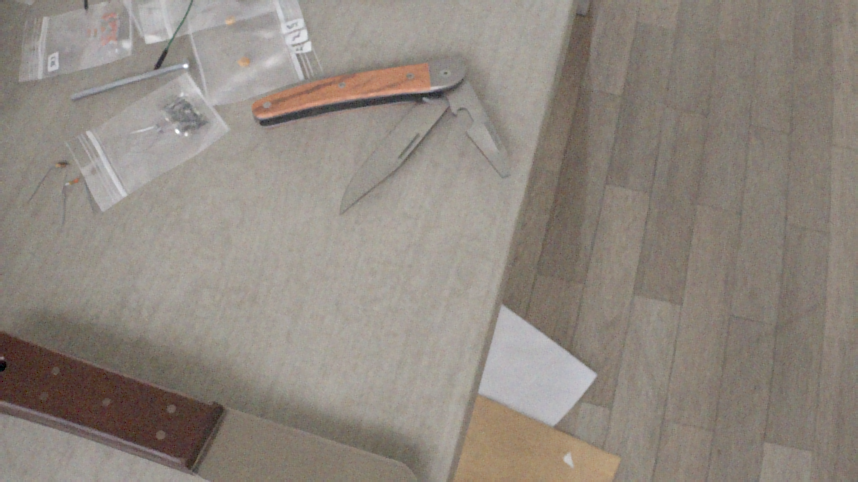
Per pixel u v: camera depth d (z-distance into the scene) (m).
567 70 1.466
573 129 1.405
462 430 0.399
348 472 0.375
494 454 1.144
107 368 0.391
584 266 1.284
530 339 1.228
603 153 1.382
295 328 0.421
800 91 1.440
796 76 1.457
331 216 0.451
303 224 0.449
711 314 1.241
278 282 0.433
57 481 0.384
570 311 1.249
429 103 0.478
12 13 0.535
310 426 0.397
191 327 0.422
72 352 0.416
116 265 0.440
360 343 0.416
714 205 1.331
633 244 1.300
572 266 1.284
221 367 0.411
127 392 0.385
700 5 1.540
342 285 0.432
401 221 0.449
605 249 1.297
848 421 1.154
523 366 1.209
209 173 0.466
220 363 0.412
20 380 0.388
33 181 0.467
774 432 1.151
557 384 1.195
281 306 0.427
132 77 0.496
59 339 0.420
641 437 1.155
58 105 0.494
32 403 0.382
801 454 1.134
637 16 1.527
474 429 1.162
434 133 0.476
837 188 1.342
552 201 1.339
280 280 0.434
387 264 0.437
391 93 0.474
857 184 1.346
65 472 0.386
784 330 1.225
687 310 1.245
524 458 1.141
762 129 1.401
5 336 0.399
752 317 1.237
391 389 0.405
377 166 0.458
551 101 0.508
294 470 0.376
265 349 0.416
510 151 0.469
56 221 0.454
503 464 1.137
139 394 0.384
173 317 0.425
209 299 0.429
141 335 0.420
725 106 1.425
